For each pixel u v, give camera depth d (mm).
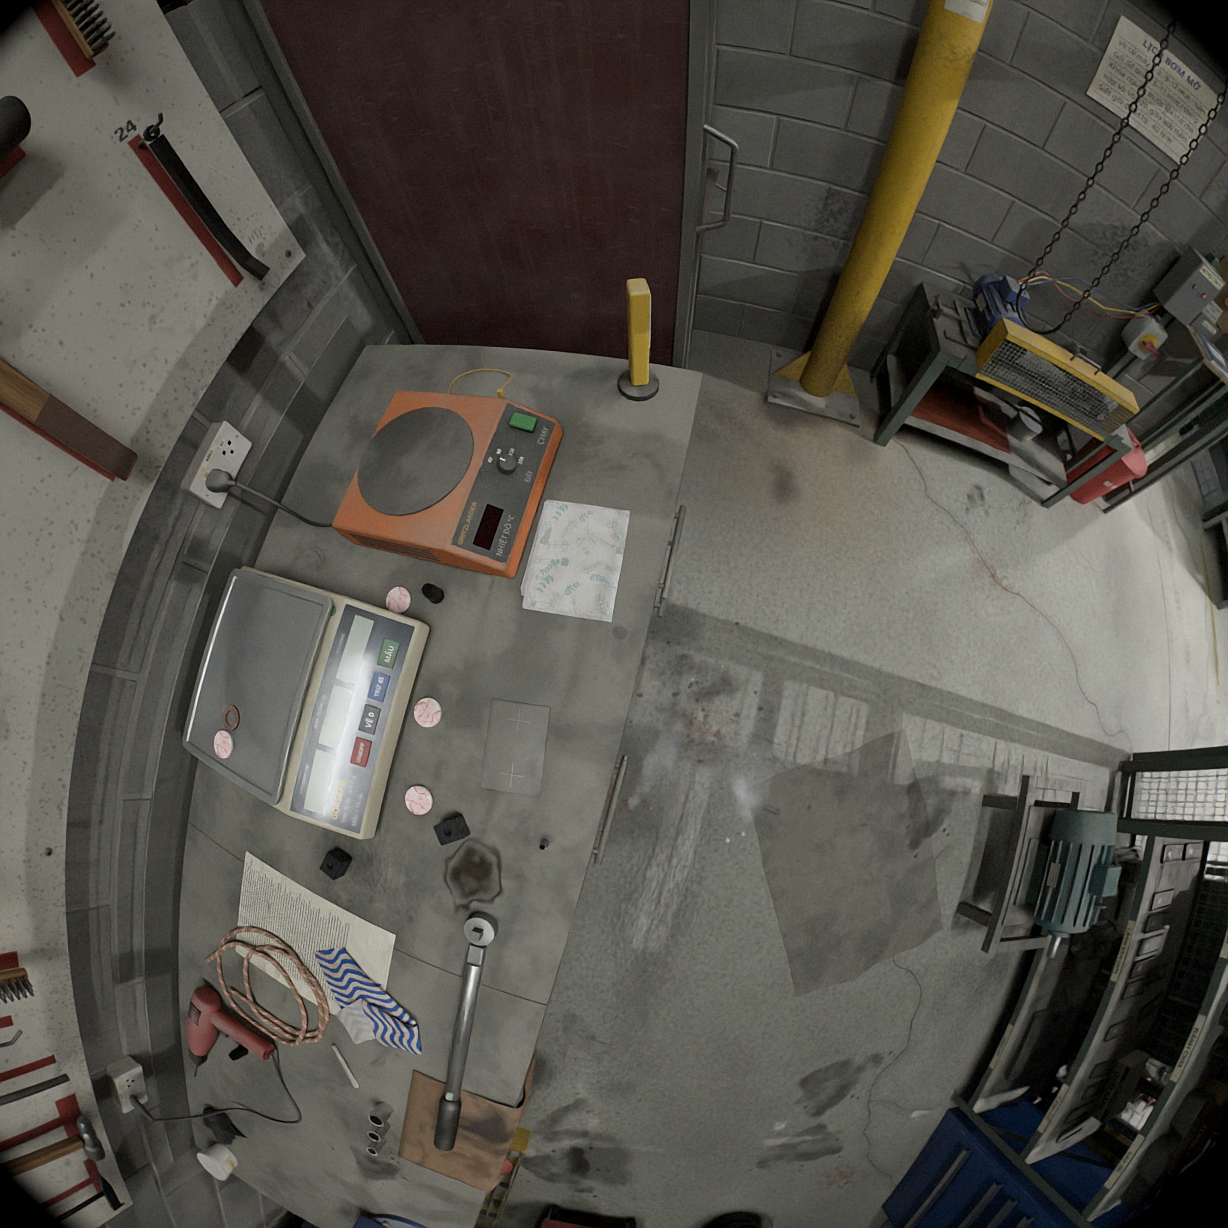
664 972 1174
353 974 482
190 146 253
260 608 558
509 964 499
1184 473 1459
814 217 1143
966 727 1295
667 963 1183
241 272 434
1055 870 799
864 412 1661
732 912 1216
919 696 1345
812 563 1503
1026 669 1319
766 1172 839
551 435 655
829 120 791
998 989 971
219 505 565
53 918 247
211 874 545
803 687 1394
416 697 610
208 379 457
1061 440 1503
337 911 525
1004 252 918
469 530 588
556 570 640
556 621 625
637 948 1205
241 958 501
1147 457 1511
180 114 210
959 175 765
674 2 213
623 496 668
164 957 462
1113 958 783
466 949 507
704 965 1170
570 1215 812
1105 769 1149
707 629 1471
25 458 235
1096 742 1190
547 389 736
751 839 1278
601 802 556
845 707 1363
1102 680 1254
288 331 620
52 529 288
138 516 408
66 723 323
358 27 235
